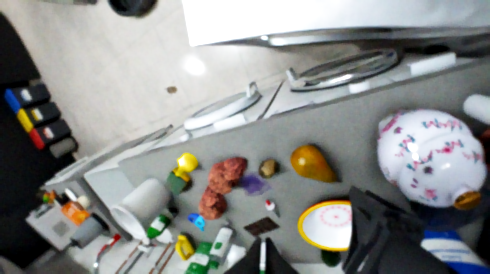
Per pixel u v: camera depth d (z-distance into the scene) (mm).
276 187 497
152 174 644
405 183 227
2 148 1759
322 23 288
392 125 267
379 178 396
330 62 857
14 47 1802
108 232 1199
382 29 918
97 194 1058
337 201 403
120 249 1099
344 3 264
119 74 1619
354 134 370
